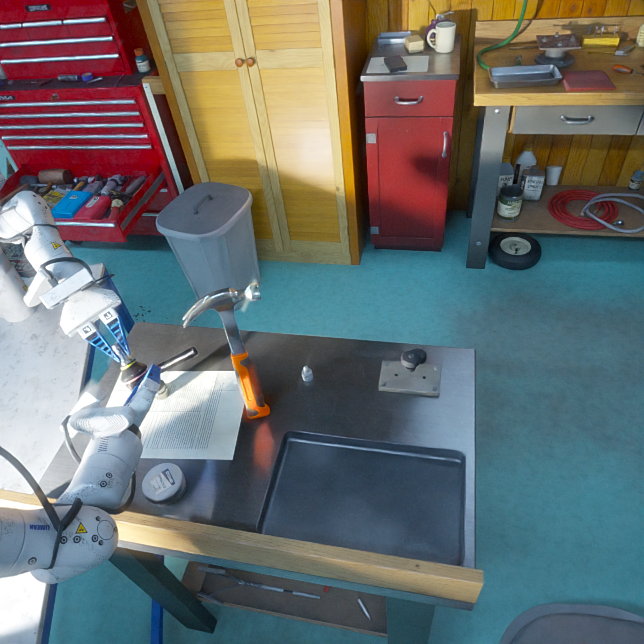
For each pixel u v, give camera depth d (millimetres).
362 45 2223
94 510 601
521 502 1690
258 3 1818
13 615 843
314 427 980
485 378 2052
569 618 1260
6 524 508
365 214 2686
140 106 2202
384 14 2224
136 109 2317
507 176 2430
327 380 1055
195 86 2097
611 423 1857
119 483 675
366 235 2781
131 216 2221
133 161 2419
